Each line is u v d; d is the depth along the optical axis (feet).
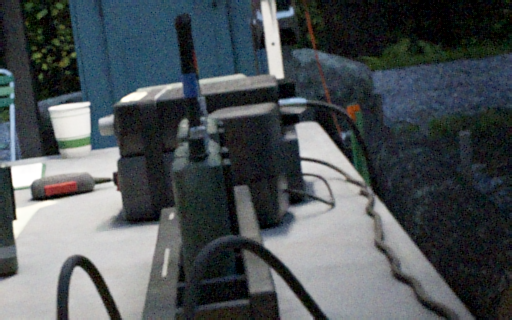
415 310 2.975
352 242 3.869
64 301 2.019
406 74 43.455
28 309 3.584
